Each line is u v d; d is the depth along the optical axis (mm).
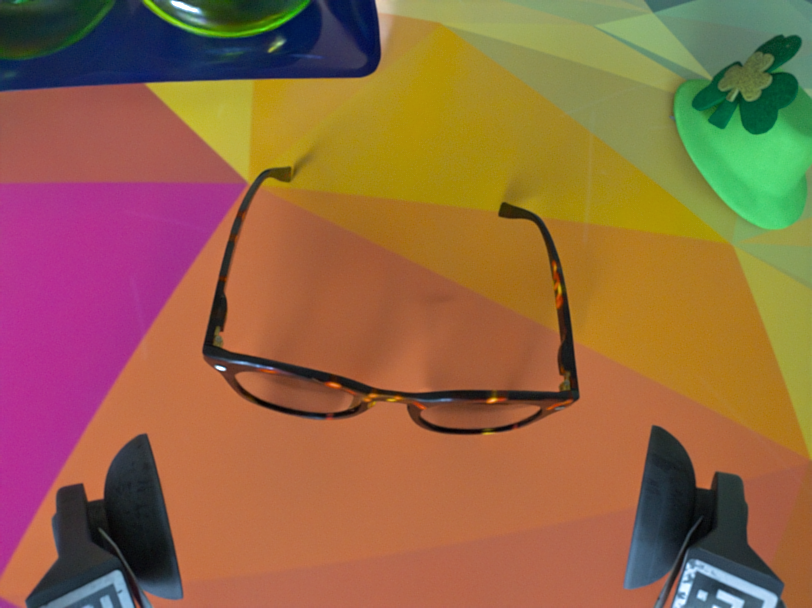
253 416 241
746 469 274
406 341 270
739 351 307
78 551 107
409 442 249
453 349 273
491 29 392
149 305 253
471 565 230
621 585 237
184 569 208
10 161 272
